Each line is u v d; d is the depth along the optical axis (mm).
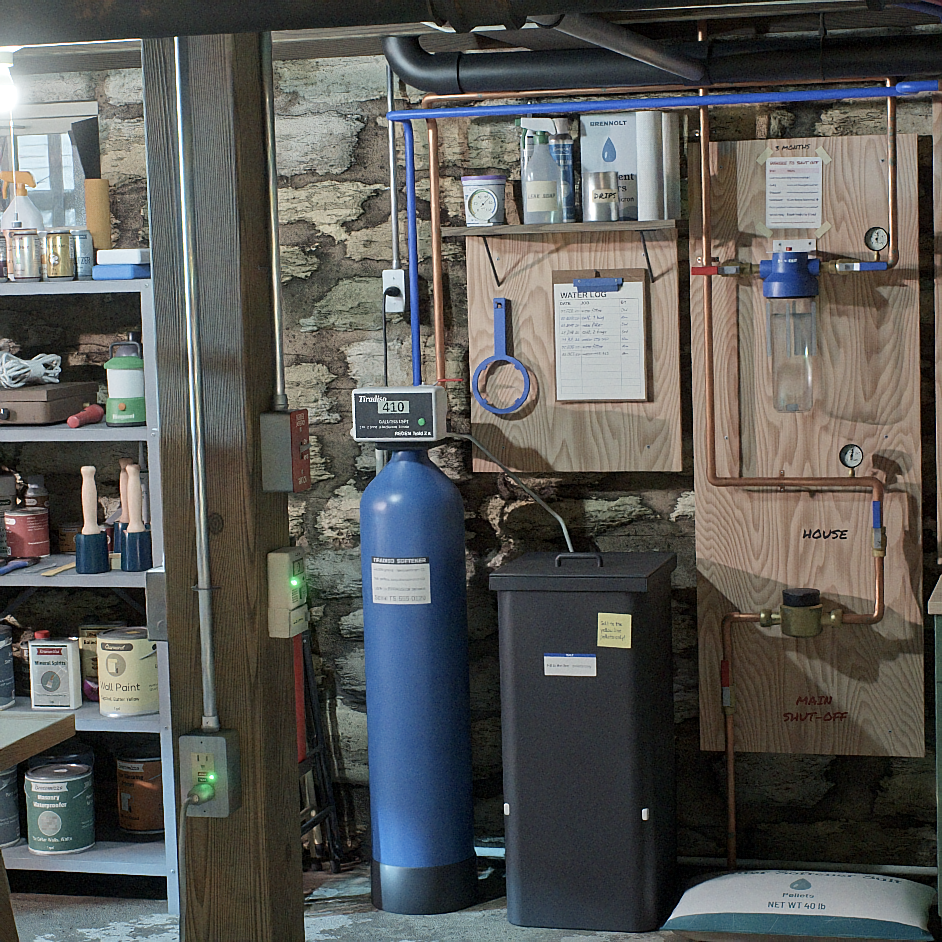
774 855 5557
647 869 5189
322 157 5682
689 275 5487
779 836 5554
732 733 5428
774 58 5025
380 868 5428
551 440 5534
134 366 5406
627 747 5156
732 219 5361
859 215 5281
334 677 5845
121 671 5468
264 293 3179
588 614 5149
